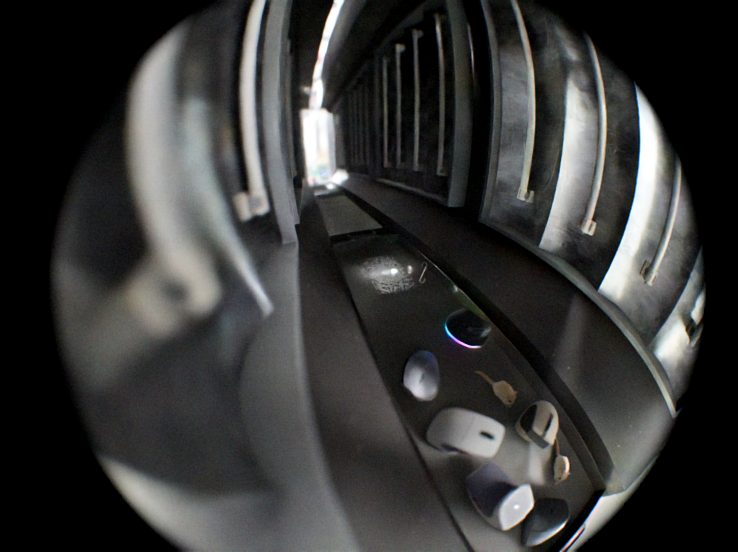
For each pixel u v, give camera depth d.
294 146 0.856
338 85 1.328
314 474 0.077
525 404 0.262
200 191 0.085
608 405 0.110
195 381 0.069
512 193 0.391
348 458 0.138
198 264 0.059
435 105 0.491
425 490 0.134
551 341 0.274
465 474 0.184
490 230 0.500
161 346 0.051
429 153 0.637
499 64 0.176
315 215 0.882
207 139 0.071
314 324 0.282
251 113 0.124
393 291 0.563
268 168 0.248
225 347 0.120
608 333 0.174
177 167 0.058
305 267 0.406
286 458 0.083
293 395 0.123
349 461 0.135
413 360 0.324
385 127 0.870
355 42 0.539
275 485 0.061
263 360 0.145
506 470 0.168
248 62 0.071
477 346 0.394
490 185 0.419
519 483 0.136
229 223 0.121
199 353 0.085
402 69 0.537
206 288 0.065
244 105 0.111
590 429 0.120
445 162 0.608
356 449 0.152
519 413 0.251
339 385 0.218
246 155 0.153
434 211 0.708
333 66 0.850
